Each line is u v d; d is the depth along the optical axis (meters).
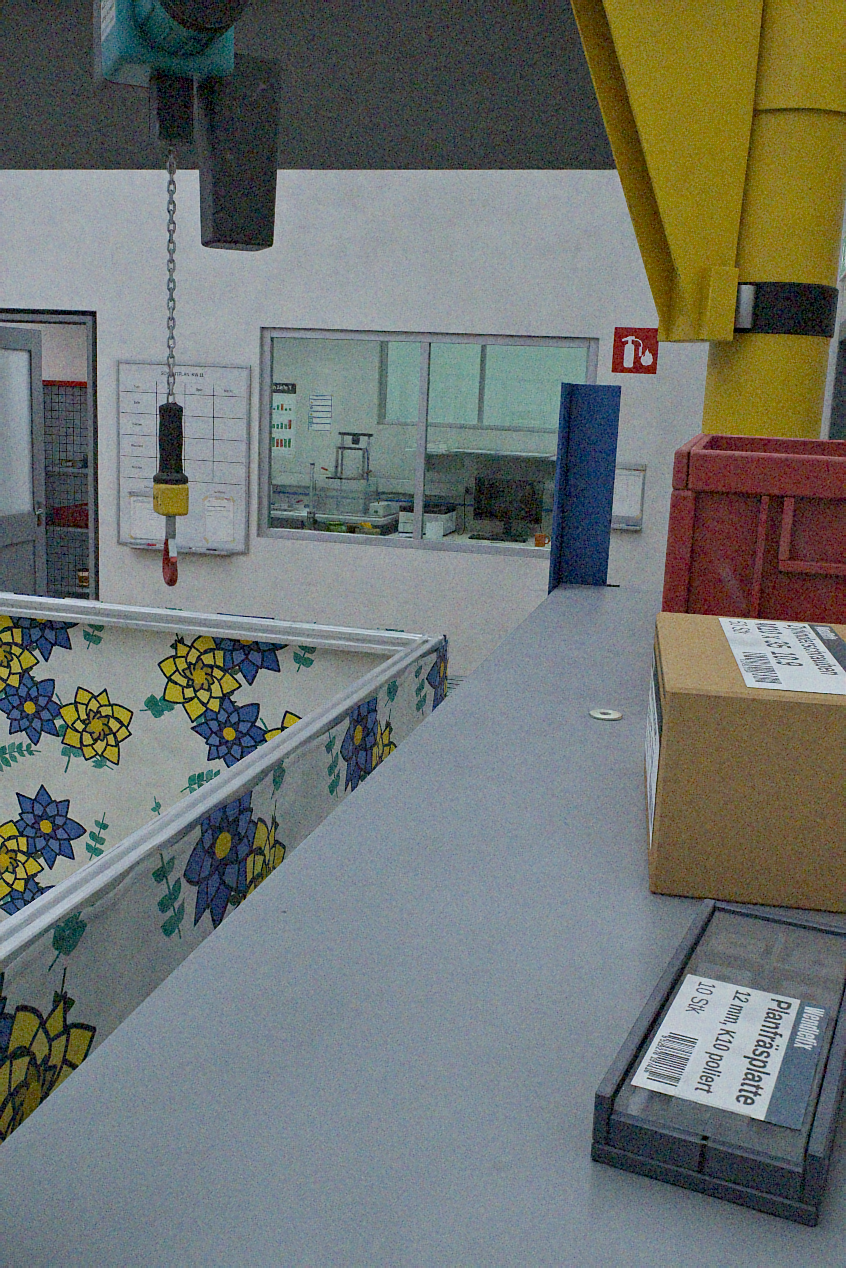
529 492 9.326
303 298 5.619
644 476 5.378
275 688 1.888
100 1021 0.850
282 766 1.159
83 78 9.835
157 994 0.281
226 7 1.708
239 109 1.941
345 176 5.469
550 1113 0.241
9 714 2.026
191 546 5.971
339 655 1.842
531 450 9.480
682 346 5.240
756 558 0.525
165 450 2.054
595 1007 0.284
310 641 1.811
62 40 9.821
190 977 0.290
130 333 5.864
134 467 5.974
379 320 5.549
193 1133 0.230
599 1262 0.200
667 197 2.299
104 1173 0.217
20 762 2.039
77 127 9.924
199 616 1.853
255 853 1.093
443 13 9.050
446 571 5.687
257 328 5.701
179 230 5.709
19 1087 0.762
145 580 6.085
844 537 0.520
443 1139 0.231
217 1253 0.198
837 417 5.024
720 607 0.538
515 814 0.412
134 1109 0.236
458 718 0.529
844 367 4.983
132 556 6.079
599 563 0.920
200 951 0.303
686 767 0.341
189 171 5.645
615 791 0.440
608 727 0.526
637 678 0.620
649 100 2.244
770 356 2.414
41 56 9.890
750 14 2.293
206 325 5.761
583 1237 0.206
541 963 0.305
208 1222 0.206
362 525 7.690
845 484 0.510
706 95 2.289
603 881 0.358
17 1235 0.200
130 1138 0.227
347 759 1.337
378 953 0.306
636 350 5.291
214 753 1.931
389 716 1.494
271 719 1.900
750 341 2.424
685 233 2.331
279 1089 0.245
